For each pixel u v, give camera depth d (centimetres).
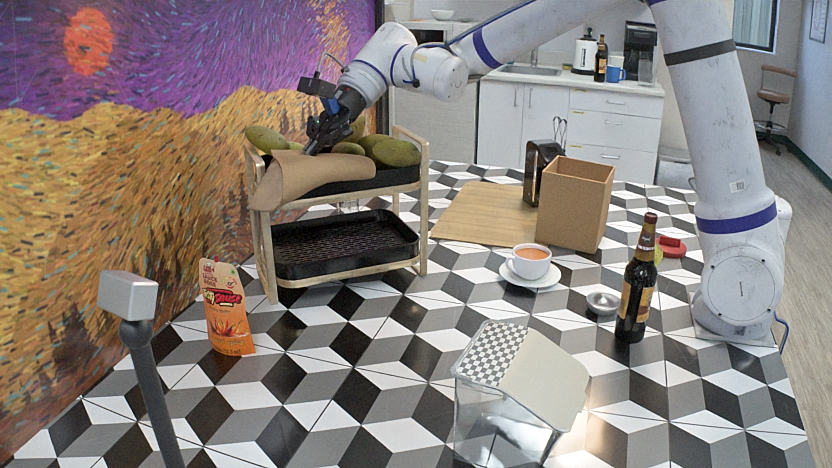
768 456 83.3
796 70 542.0
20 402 83.1
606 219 164.5
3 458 79.0
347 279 141.7
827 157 450.4
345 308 129.6
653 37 320.2
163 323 121.3
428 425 95.6
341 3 183.4
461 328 122.6
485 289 137.6
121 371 105.5
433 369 109.7
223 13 125.9
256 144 127.5
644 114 315.8
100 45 92.4
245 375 106.8
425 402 101.0
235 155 140.6
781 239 101.4
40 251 86.3
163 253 119.0
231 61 132.6
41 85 81.4
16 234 80.9
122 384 101.9
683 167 345.3
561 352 88.3
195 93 121.8
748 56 559.3
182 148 120.6
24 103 78.6
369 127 222.4
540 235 159.4
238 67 135.7
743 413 94.0
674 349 113.8
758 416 92.8
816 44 478.5
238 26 132.6
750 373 104.6
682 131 365.6
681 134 366.6
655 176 355.1
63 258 91.7
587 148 333.8
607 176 161.5
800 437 86.3
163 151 114.7
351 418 96.9
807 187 445.2
